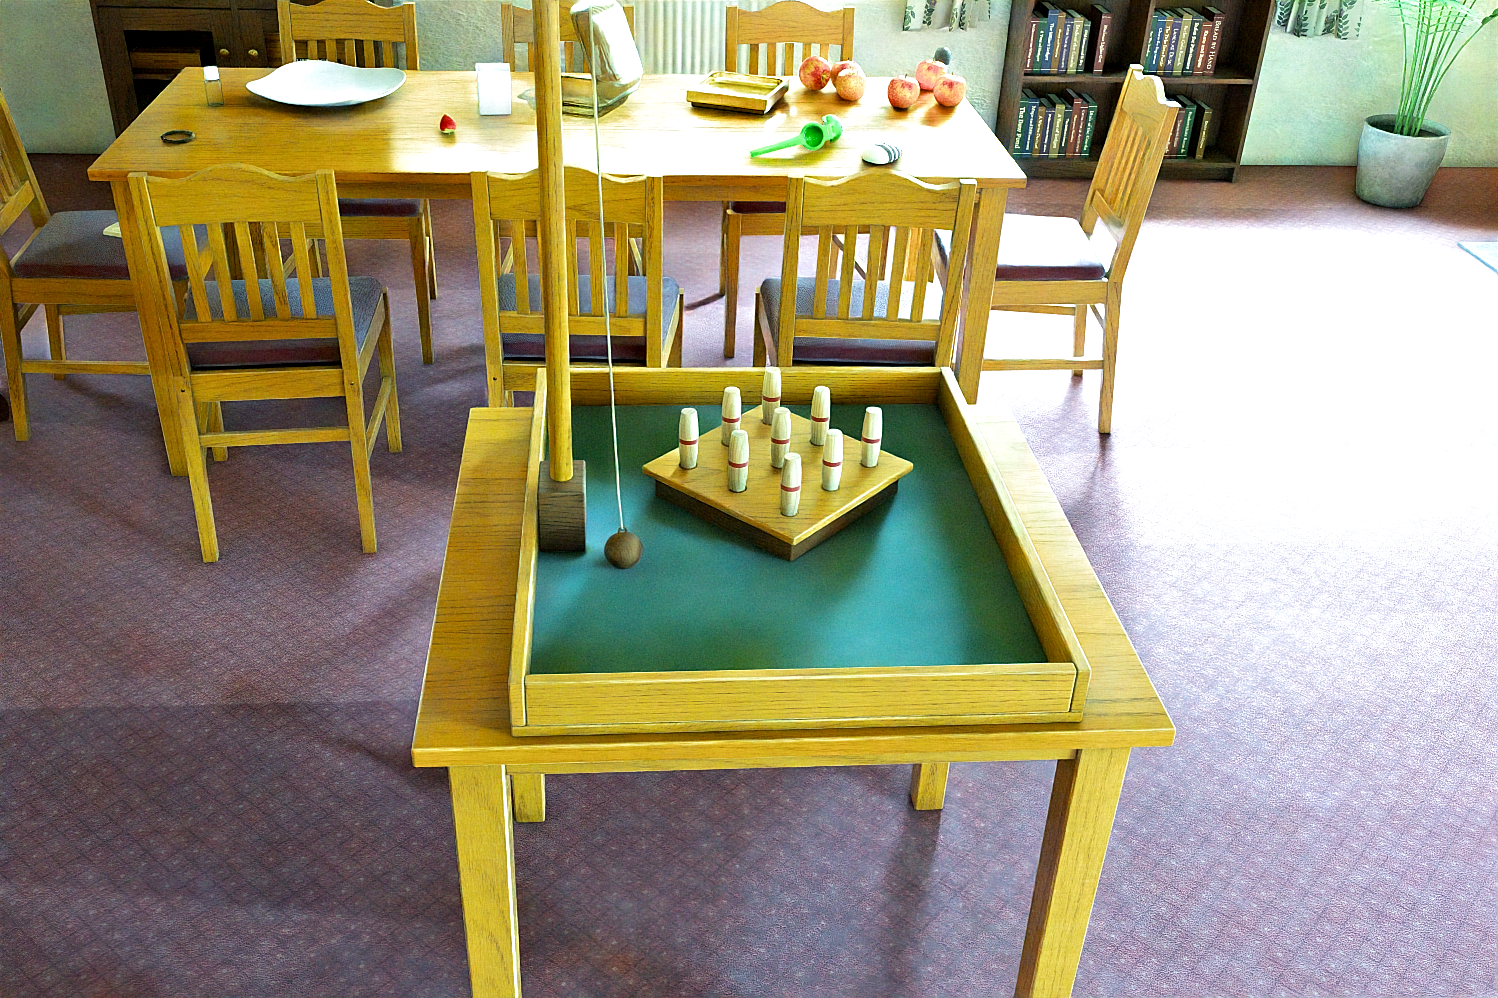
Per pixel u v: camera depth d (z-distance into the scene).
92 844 2.320
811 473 1.826
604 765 1.522
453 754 1.451
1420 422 3.783
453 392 3.728
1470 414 3.833
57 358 3.675
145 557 3.028
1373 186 5.248
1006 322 4.243
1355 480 3.503
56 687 2.654
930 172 3.077
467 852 1.564
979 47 5.315
